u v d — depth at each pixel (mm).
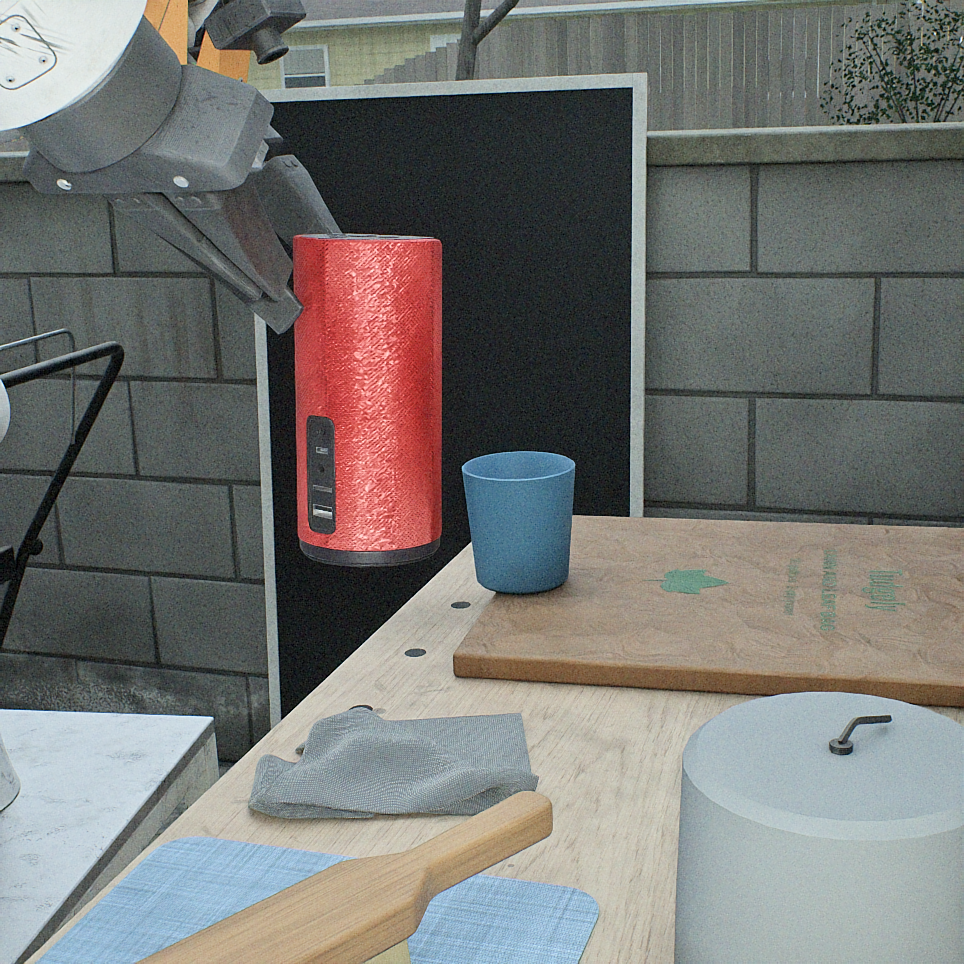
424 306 675
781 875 657
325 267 662
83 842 1153
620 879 847
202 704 2919
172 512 2820
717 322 2385
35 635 3007
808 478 2406
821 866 647
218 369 2708
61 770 1282
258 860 881
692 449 2456
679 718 1062
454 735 1046
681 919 728
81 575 2929
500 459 1332
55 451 2868
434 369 690
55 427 2853
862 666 1088
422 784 954
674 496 2489
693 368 2418
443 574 1406
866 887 645
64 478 2513
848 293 2307
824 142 2232
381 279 660
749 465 2436
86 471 2858
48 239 2745
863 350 2323
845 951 653
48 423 2856
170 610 2882
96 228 2706
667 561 1350
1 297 2812
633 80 2296
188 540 2825
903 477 2357
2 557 2543
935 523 2360
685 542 1405
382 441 676
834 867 645
